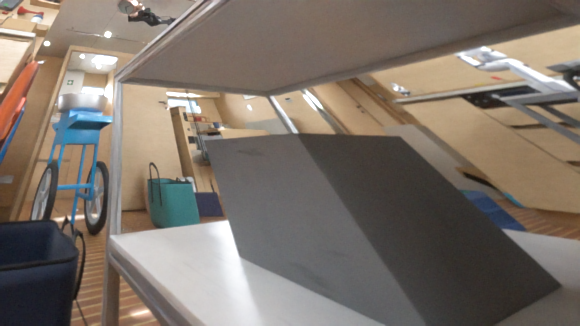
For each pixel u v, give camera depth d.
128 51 3.089
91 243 1.017
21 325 0.304
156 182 1.481
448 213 0.363
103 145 2.573
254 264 0.390
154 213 1.261
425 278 0.267
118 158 0.694
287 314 0.269
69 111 1.631
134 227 1.233
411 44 0.722
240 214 0.444
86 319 0.548
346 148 0.415
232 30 0.630
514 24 0.613
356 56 0.809
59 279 0.349
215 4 0.471
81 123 1.578
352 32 0.646
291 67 0.908
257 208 0.419
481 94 1.519
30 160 1.675
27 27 0.791
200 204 1.491
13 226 0.554
